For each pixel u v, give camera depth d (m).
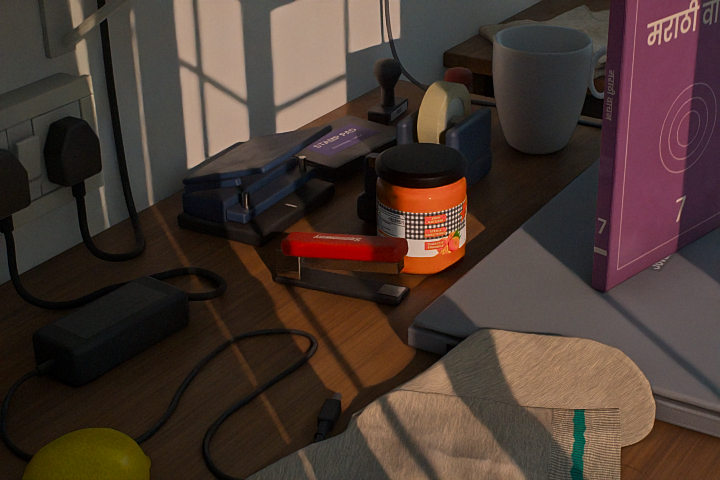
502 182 1.062
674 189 0.858
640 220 0.840
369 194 0.984
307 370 0.804
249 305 0.882
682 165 0.856
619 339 0.783
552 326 0.799
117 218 1.009
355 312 0.870
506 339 0.778
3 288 0.912
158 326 0.831
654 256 0.867
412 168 0.890
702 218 0.899
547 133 1.092
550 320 0.806
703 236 0.909
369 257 0.868
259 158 0.966
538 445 0.713
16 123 0.857
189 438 0.740
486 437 0.721
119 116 0.984
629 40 0.766
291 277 0.904
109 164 0.987
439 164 0.895
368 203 0.984
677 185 0.860
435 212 0.891
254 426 0.750
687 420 0.732
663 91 0.810
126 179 0.981
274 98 1.147
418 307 0.874
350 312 0.870
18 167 0.840
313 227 0.992
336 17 1.199
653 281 0.850
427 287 0.900
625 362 0.742
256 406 0.769
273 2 1.113
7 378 0.803
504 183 1.060
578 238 0.910
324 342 0.835
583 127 1.171
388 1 1.242
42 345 0.795
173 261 0.944
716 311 0.812
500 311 0.818
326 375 0.798
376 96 1.257
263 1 1.101
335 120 1.157
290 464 0.703
